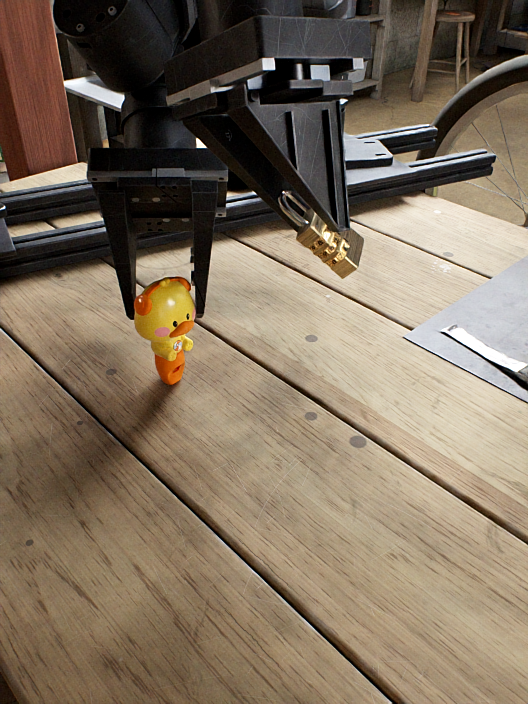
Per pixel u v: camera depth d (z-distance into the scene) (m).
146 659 0.334
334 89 0.325
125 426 0.477
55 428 0.474
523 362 0.542
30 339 0.566
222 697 0.319
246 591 0.367
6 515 0.409
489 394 0.509
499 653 0.338
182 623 0.350
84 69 2.411
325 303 0.618
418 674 0.329
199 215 0.450
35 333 0.573
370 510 0.415
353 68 0.315
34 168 0.991
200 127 0.347
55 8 0.417
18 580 0.371
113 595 0.364
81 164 0.915
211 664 0.332
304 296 0.628
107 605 0.359
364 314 0.603
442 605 0.360
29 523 0.404
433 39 4.380
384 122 3.754
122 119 0.474
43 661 0.333
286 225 0.757
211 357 0.546
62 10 0.415
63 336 0.570
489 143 3.464
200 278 0.473
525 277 0.659
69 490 0.426
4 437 0.466
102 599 0.362
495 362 0.540
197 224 0.453
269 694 0.320
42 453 0.454
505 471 0.443
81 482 0.432
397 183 0.827
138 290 0.635
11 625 0.349
